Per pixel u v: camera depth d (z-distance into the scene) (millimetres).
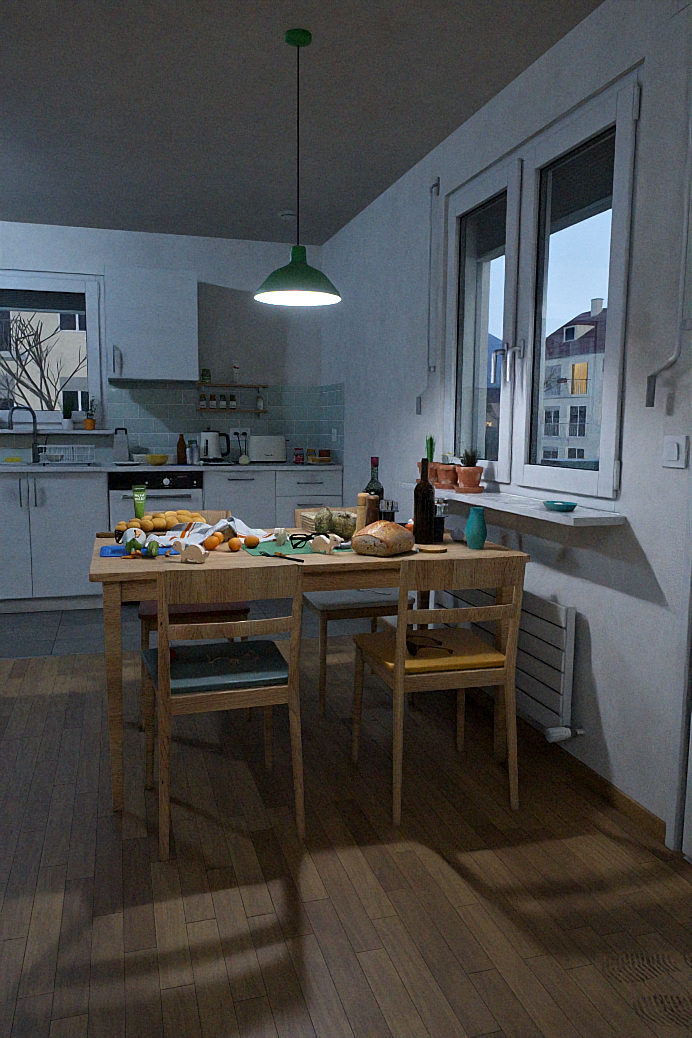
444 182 3518
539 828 2270
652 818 2229
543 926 1823
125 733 2938
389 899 1922
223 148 3642
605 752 2458
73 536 4779
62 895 1925
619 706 2382
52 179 4128
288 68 2821
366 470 4728
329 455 5425
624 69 2277
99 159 3809
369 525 2592
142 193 4363
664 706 2184
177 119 3301
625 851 2150
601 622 2460
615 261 2344
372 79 2903
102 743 2844
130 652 3983
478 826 2278
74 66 2821
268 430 5641
